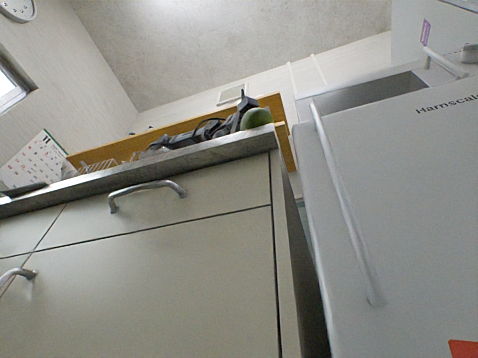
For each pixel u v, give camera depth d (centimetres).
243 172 51.0
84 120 190.2
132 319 36.1
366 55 184.9
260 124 53.8
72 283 44.9
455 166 32.5
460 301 22.8
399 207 31.1
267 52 216.4
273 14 198.8
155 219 49.7
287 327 29.0
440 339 21.5
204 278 36.9
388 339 22.6
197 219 46.3
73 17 201.4
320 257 30.1
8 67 152.1
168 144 99.2
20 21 156.7
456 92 42.2
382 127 42.0
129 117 242.2
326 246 30.6
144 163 58.2
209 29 207.4
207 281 36.4
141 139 153.0
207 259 39.1
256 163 51.7
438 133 37.3
